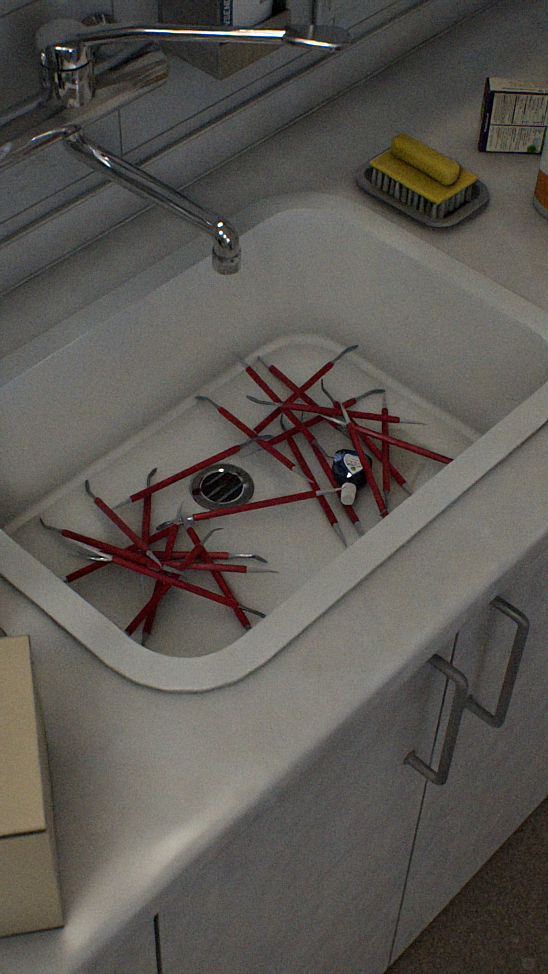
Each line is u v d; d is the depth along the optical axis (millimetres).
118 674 1044
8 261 1304
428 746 1323
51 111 1153
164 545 1305
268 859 1151
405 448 1374
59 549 1298
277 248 1428
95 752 999
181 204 1139
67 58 1128
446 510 1159
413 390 1442
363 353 1469
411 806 1392
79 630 1062
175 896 1038
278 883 1205
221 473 1365
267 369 1465
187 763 996
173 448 1386
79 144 1196
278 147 1489
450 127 1522
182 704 1028
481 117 1473
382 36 1559
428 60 1608
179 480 1359
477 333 1351
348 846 1303
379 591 1102
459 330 1365
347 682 1045
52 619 1072
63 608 1075
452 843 1607
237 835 992
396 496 1353
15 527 1313
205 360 1423
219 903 1119
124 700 1029
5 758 846
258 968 1296
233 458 1380
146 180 1159
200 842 957
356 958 1558
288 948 1335
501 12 1681
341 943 1474
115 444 1377
